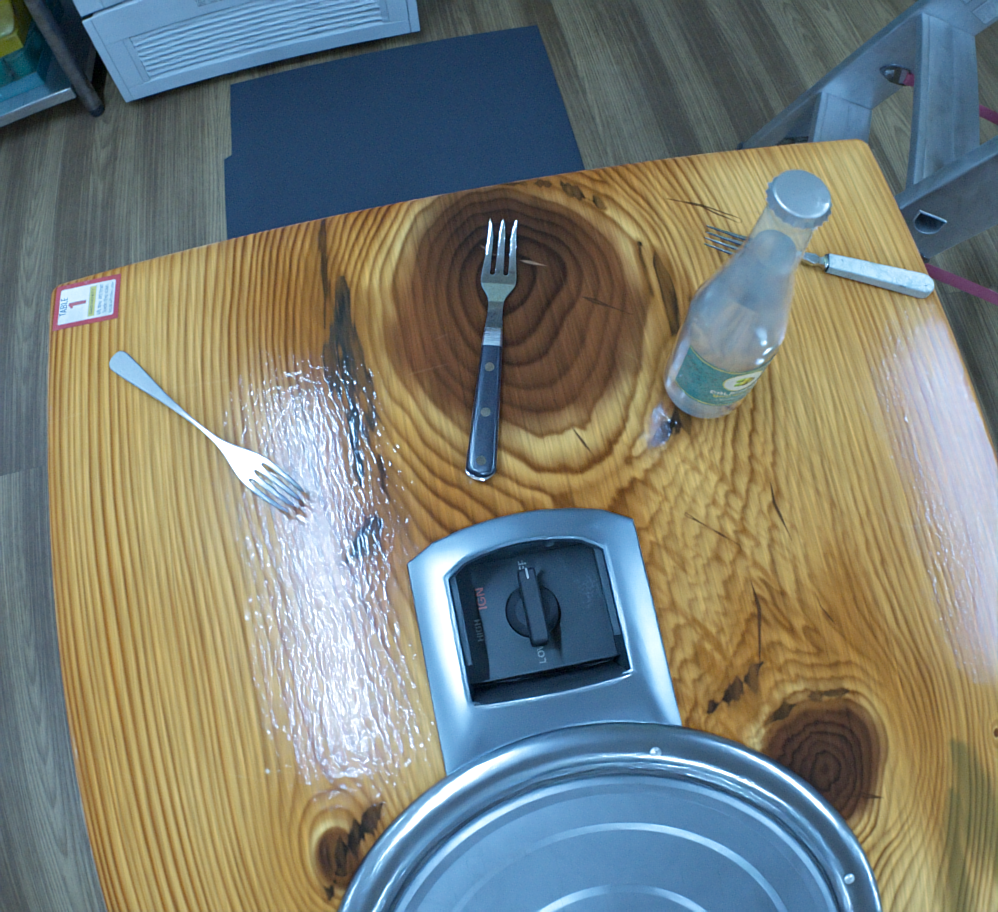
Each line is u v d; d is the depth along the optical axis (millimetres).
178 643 528
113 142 1552
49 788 1162
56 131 1576
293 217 1466
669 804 484
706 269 601
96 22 1305
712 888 467
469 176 1480
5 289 1453
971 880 455
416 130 1519
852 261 588
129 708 514
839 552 534
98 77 1620
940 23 934
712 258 604
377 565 541
